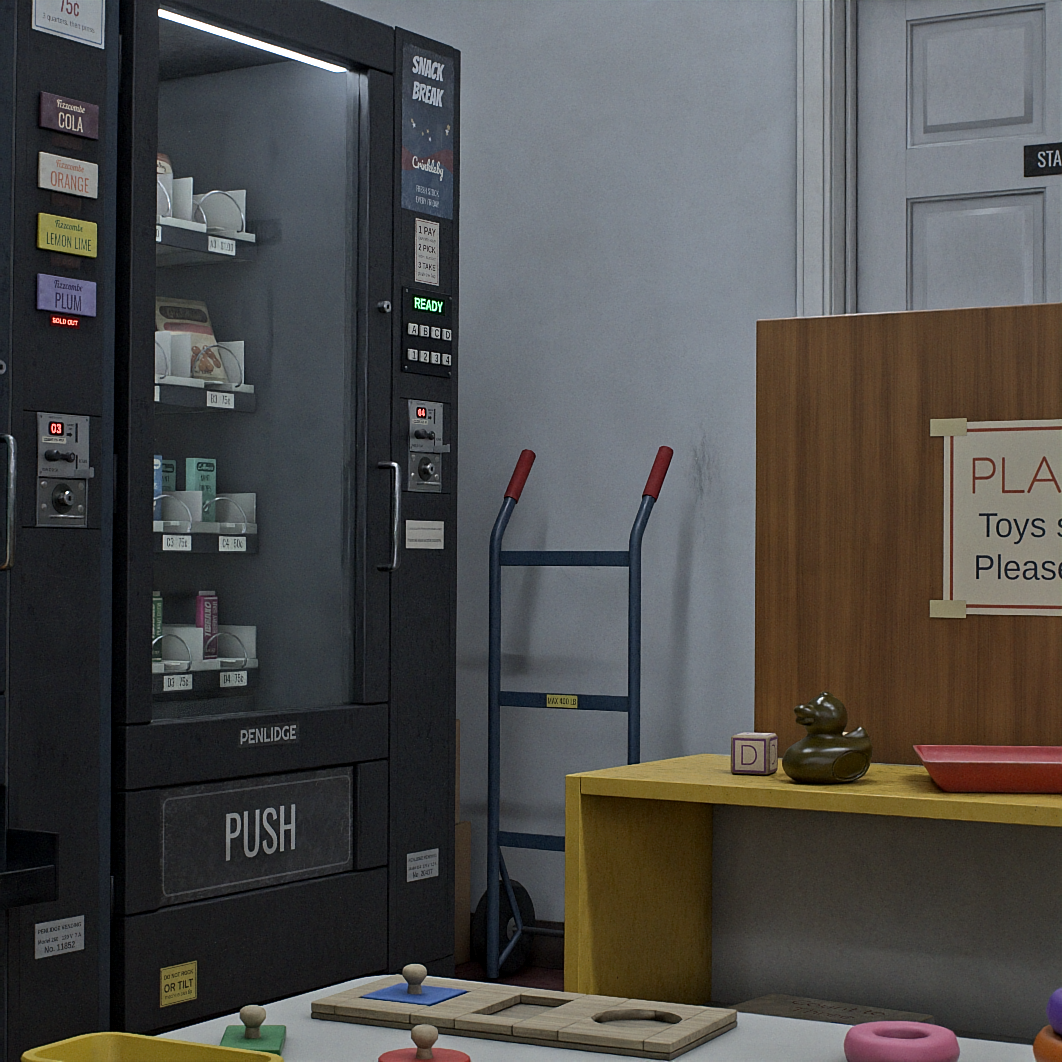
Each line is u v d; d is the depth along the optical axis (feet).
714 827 7.864
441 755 13.139
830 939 7.618
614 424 14.744
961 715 7.425
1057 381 7.264
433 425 13.062
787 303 14.078
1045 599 7.273
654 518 14.571
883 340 7.596
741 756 7.123
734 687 14.239
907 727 7.528
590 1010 5.379
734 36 14.307
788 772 6.851
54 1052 4.671
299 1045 5.154
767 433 7.827
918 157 13.912
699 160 14.431
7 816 10.104
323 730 12.145
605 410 14.783
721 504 14.309
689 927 7.715
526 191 15.143
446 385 13.191
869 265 14.080
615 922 7.264
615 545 14.726
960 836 7.371
